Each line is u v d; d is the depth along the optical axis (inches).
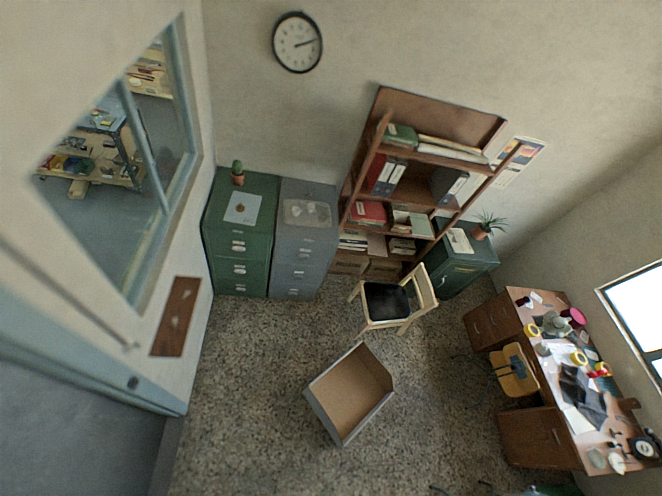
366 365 98.53
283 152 80.83
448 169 80.26
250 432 80.09
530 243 122.06
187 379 76.35
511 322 96.09
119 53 29.86
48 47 20.97
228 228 71.02
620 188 91.43
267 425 82.10
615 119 75.26
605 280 92.84
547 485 87.05
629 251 87.27
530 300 92.54
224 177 81.00
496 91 68.25
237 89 65.91
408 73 64.27
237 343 93.31
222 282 93.88
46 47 20.80
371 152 66.95
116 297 35.18
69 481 65.45
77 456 68.27
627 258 87.58
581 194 99.22
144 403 52.08
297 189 85.69
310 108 70.37
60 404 73.09
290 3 53.12
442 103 69.72
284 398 87.33
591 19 56.43
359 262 110.18
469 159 73.19
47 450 67.50
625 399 80.92
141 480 68.72
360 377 96.71
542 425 81.48
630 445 74.48
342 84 65.83
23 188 20.37
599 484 87.54
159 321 50.69
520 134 78.38
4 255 19.46
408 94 67.62
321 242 76.91
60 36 21.94
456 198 90.51
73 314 27.44
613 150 83.76
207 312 93.66
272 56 60.48
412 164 85.15
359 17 55.30
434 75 64.80
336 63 62.07
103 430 72.32
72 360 28.00
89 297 29.70
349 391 93.15
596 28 57.75
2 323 19.73
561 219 109.77
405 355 105.76
